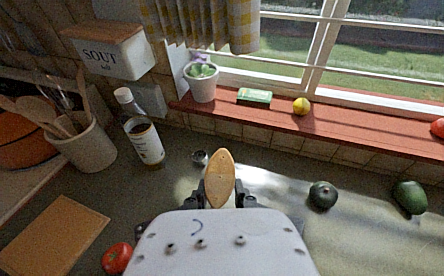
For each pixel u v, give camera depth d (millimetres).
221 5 367
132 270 91
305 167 625
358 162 608
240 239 103
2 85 768
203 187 198
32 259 445
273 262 92
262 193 567
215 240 106
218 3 356
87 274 438
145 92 617
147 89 605
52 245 464
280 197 558
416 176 582
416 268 444
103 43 436
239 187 194
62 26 569
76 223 498
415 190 505
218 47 410
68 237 476
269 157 652
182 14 377
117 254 422
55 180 596
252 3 343
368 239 485
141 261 96
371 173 610
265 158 649
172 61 567
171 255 97
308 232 496
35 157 608
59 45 627
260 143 680
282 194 564
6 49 723
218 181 200
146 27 415
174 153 664
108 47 440
